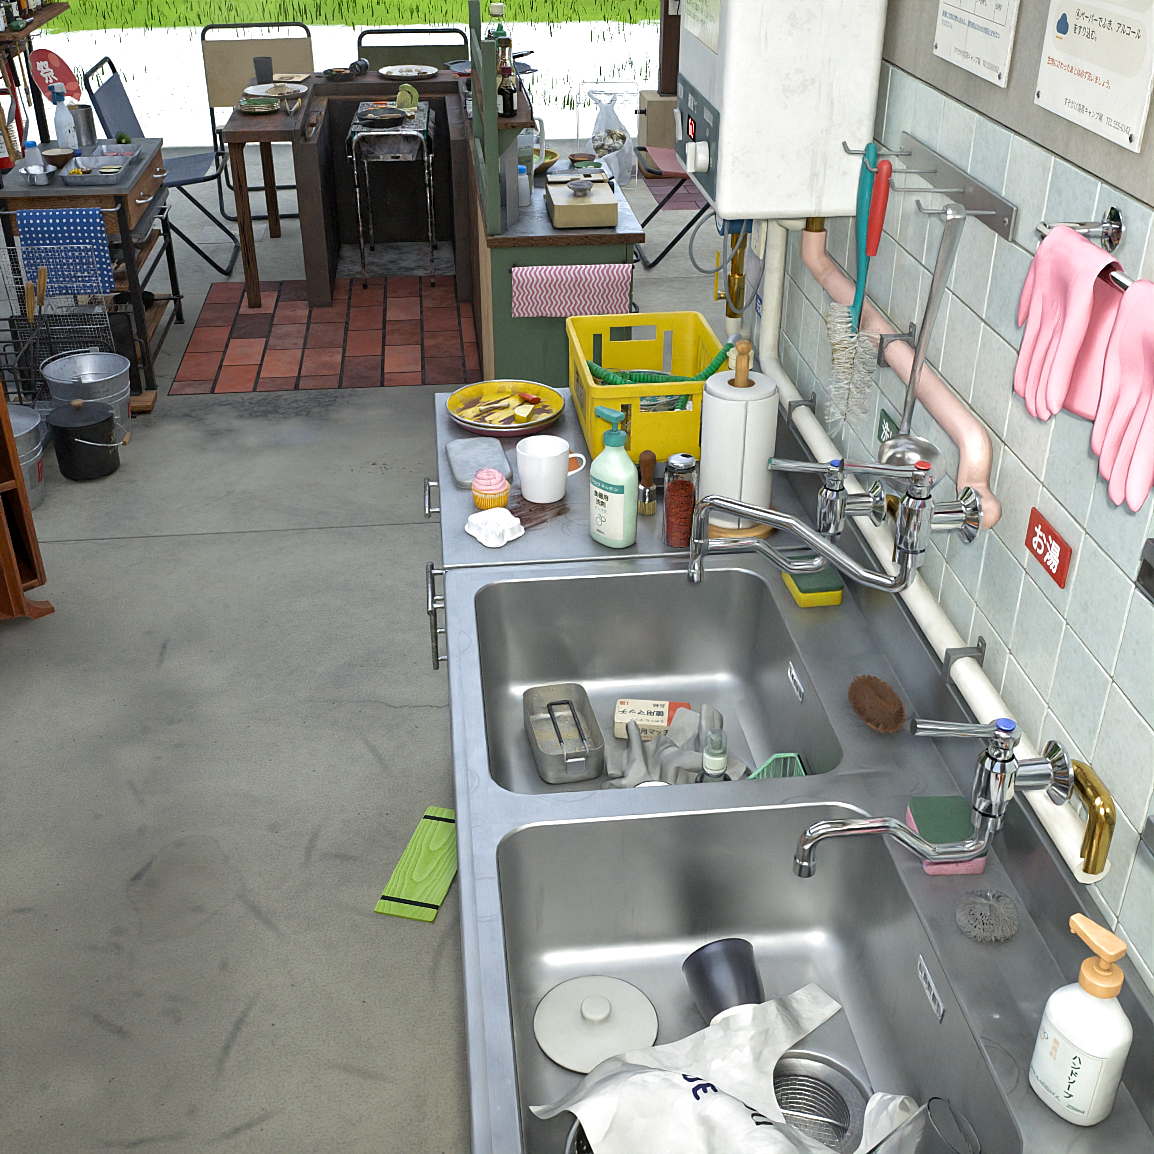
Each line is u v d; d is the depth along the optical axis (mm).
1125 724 1208
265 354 5142
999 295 1426
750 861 1572
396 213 6358
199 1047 2301
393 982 2428
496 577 1989
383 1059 2280
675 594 2023
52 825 2796
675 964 1598
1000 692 1482
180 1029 2335
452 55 6627
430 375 4958
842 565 1464
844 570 1465
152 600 3577
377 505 4056
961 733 1189
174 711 3144
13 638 3415
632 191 7271
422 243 6414
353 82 6112
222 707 3158
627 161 7326
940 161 1546
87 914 2574
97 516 3993
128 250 4586
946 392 1504
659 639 2056
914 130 1645
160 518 3982
